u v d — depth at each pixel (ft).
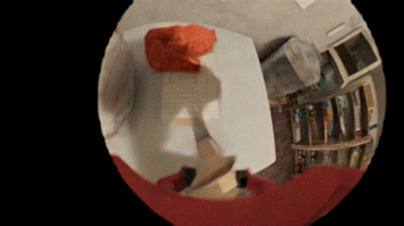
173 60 0.568
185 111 0.548
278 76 1.602
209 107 0.653
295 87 1.566
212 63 0.779
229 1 0.768
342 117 2.378
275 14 1.022
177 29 0.555
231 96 0.784
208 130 0.596
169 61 0.544
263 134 0.839
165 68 0.516
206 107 0.641
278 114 5.286
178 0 0.454
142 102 0.359
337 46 1.318
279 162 4.217
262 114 0.908
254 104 0.892
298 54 1.125
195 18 0.926
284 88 1.709
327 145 2.805
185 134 0.499
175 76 0.565
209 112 0.642
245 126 0.765
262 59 2.467
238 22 1.213
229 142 0.646
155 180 0.191
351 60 0.947
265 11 0.986
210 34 0.798
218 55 0.845
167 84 0.515
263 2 0.800
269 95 2.125
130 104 0.244
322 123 4.197
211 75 0.740
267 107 0.978
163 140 0.392
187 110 0.558
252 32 1.459
